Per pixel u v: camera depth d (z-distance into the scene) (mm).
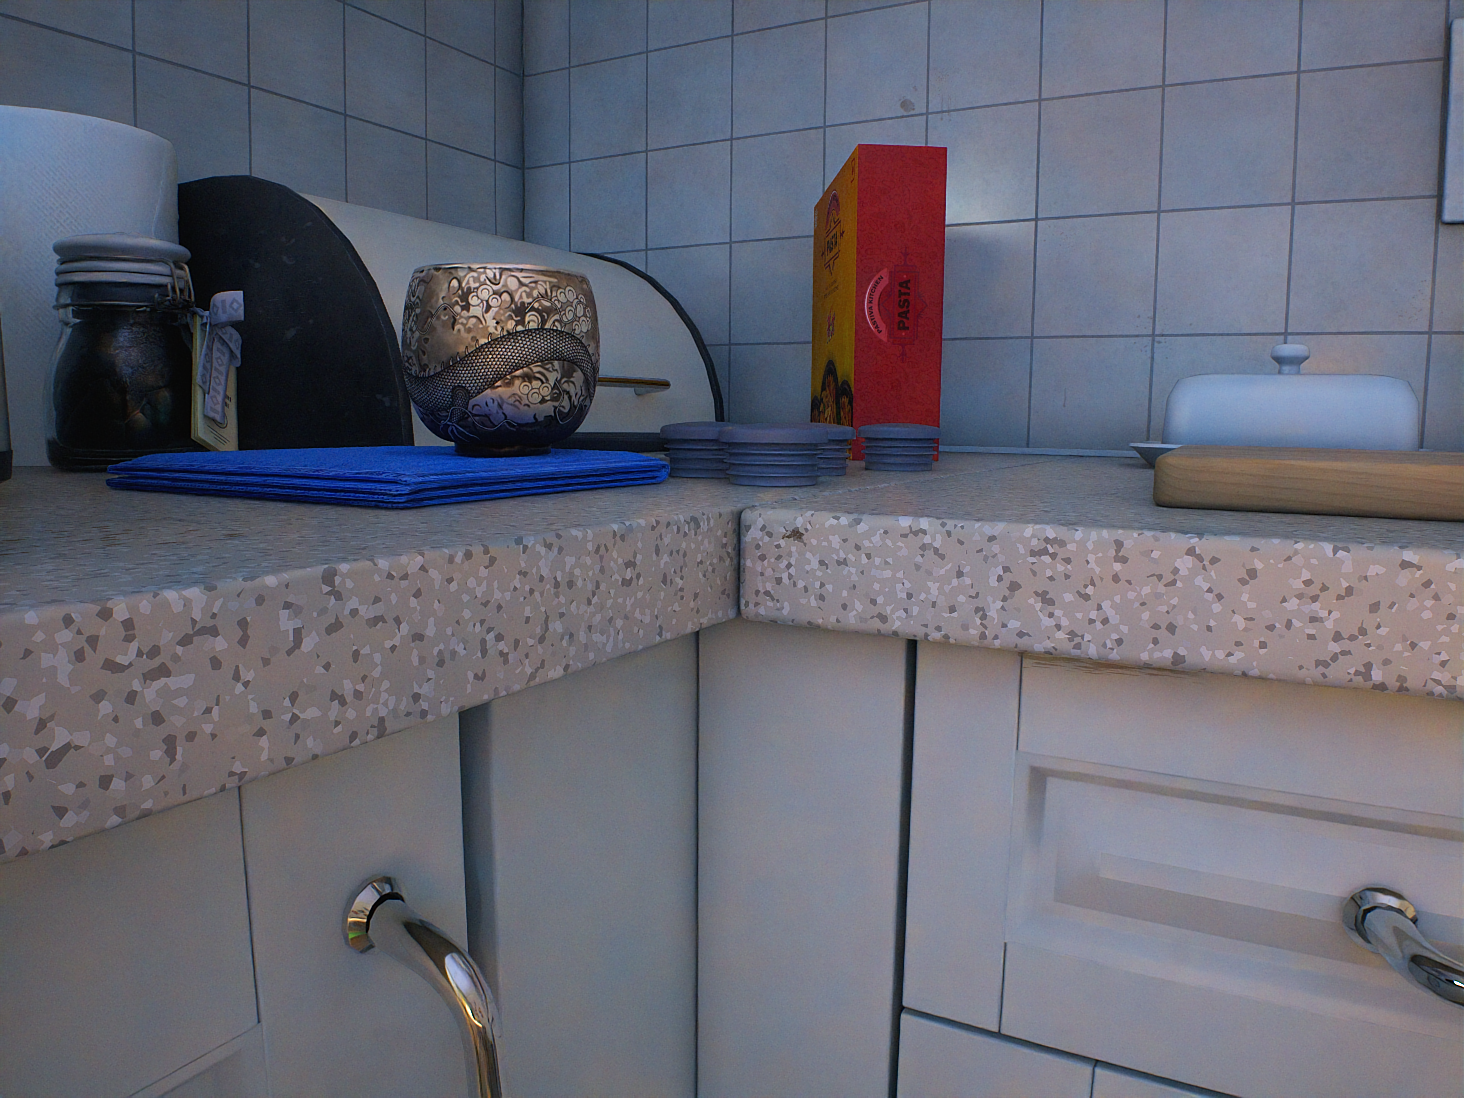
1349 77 737
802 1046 395
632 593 287
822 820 379
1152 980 325
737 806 397
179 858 213
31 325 550
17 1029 184
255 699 183
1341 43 737
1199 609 269
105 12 709
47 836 151
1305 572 256
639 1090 385
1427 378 737
